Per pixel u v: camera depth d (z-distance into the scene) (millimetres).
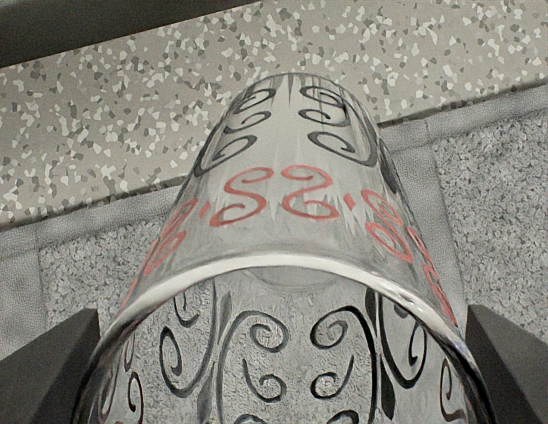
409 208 149
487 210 290
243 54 306
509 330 124
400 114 301
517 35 308
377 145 166
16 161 297
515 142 295
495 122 297
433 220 289
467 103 302
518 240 288
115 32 414
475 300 283
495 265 286
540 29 308
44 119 301
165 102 302
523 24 309
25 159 298
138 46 307
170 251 115
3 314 282
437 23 309
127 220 289
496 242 287
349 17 309
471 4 311
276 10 310
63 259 286
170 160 298
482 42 307
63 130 300
